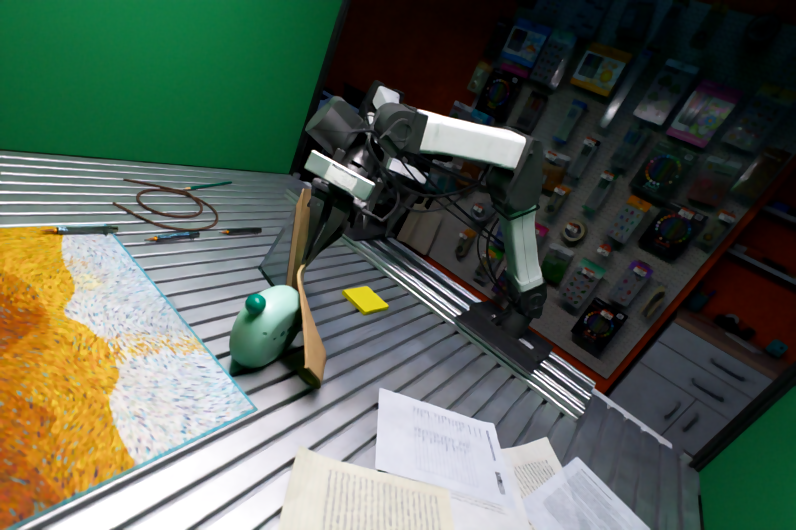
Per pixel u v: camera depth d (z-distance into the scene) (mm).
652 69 1858
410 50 3015
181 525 376
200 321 618
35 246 607
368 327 784
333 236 609
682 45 1787
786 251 1993
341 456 510
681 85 1696
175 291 649
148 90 937
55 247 622
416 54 2992
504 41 2088
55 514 346
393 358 730
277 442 490
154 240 737
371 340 771
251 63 1084
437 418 640
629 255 2006
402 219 2541
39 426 398
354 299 833
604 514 607
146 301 602
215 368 546
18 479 355
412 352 771
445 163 2299
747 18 1658
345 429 564
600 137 2012
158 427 445
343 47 3361
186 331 582
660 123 1753
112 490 384
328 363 649
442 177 2341
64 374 454
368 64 3243
